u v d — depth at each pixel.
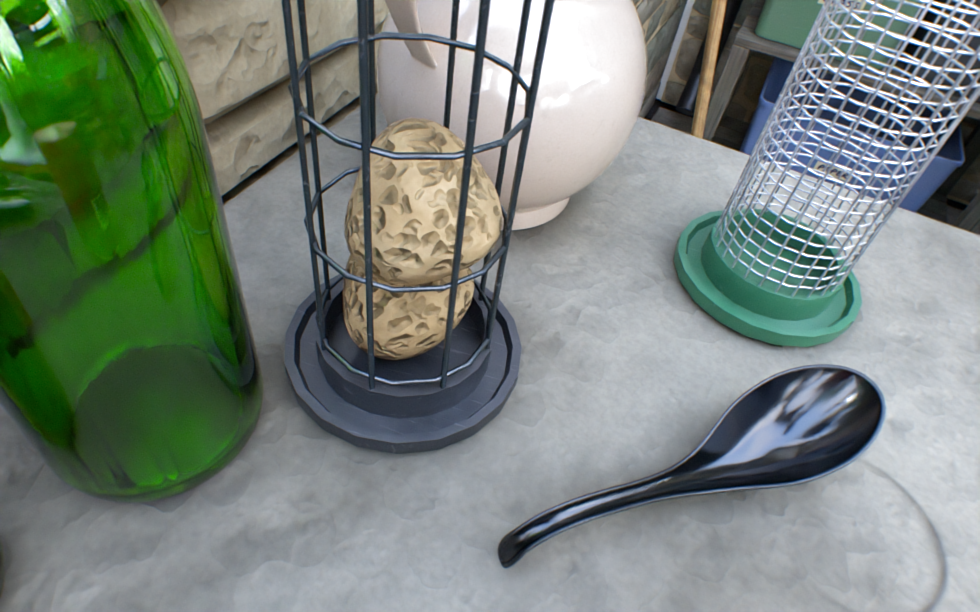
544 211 0.367
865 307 0.358
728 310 0.327
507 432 0.278
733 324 0.328
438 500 0.253
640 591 0.237
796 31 1.459
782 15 1.450
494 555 0.240
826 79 1.747
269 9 0.383
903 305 0.363
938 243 0.407
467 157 0.180
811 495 0.273
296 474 0.254
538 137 0.295
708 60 1.141
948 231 0.418
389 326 0.250
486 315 0.290
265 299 0.314
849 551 0.257
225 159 0.404
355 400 0.266
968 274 0.389
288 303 0.314
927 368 0.331
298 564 0.230
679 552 0.249
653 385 0.304
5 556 0.222
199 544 0.231
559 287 0.342
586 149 0.308
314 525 0.241
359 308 0.252
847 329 0.345
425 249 0.214
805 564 0.251
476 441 0.273
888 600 0.245
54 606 0.213
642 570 0.243
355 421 0.264
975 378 0.330
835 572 0.251
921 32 1.434
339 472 0.256
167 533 0.233
